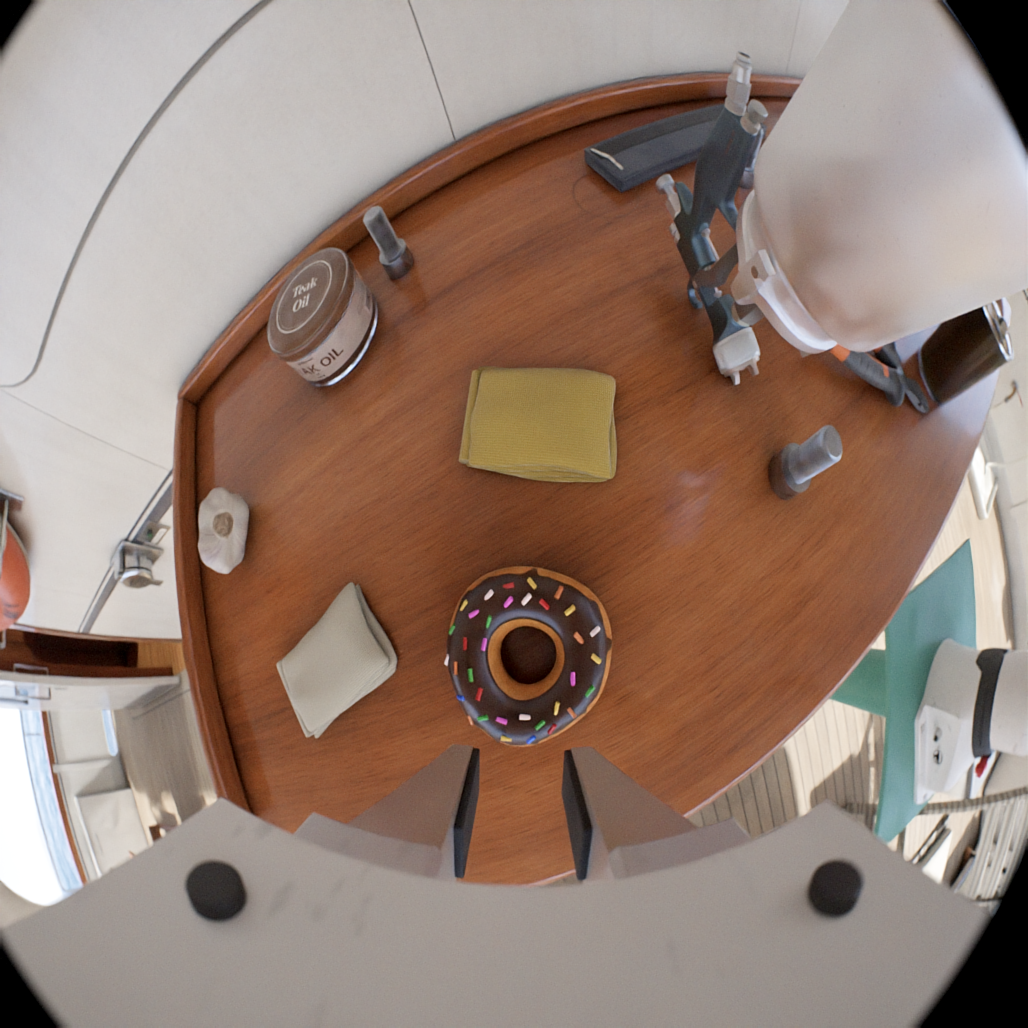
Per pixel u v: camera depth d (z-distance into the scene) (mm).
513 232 294
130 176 137
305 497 291
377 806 53
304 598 272
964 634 150
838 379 194
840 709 722
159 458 416
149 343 279
